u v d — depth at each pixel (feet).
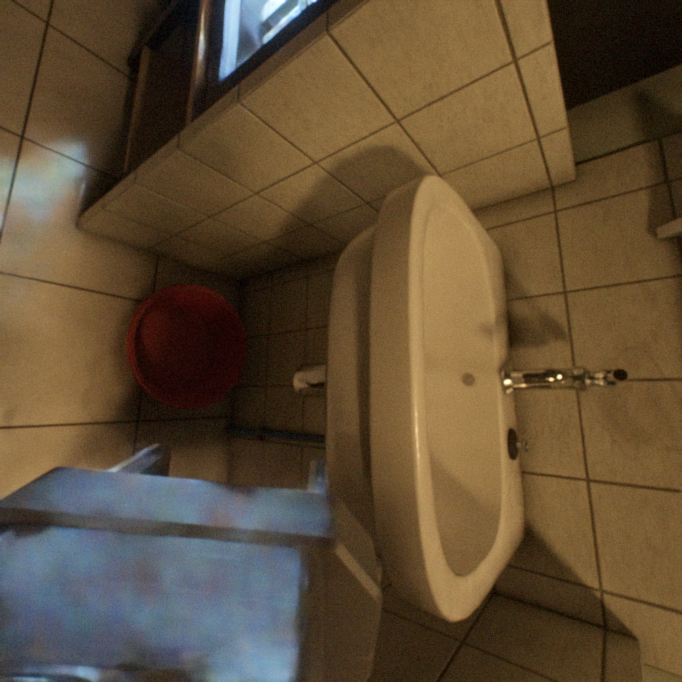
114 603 0.231
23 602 0.224
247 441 3.370
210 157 1.858
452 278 1.926
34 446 2.349
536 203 2.148
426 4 1.126
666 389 1.659
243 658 0.208
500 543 1.499
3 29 2.465
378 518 1.044
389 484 1.021
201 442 3.286
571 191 2.043
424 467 1.007
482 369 1.831
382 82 1.406
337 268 1.460
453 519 1.619
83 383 2.606
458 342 1.918
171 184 2.099
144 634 0.214
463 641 1.551
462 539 1.488
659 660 1.529
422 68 1.345
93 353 2.677
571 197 2.037
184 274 3.339
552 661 1.431
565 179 2.019
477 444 1.770
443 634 1.595
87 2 2.923
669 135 1.815
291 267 3.404
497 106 1.518
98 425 2.651
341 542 0.315
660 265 1.747
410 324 1.060
